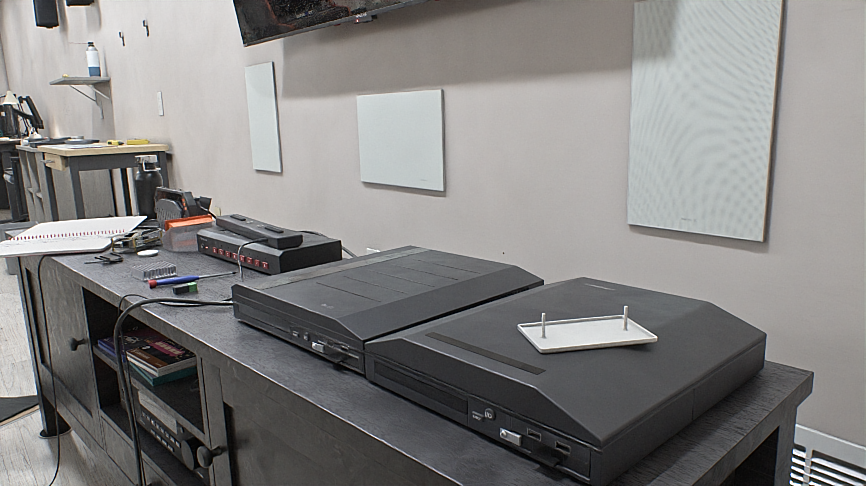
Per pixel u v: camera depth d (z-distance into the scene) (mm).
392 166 1656
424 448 539
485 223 1418
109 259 1272
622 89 1092
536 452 503
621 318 647
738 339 637
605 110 1125
